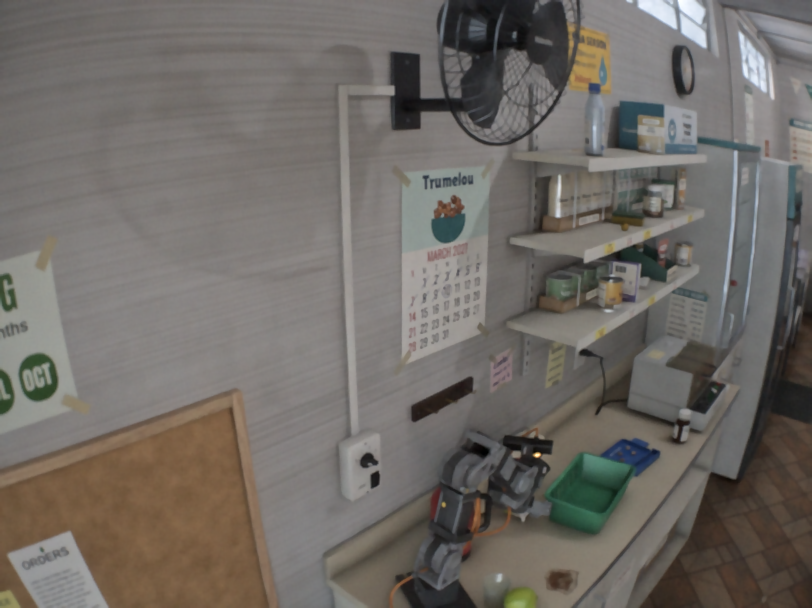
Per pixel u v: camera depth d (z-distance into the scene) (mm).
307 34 966
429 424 1456
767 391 2650
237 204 954
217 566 1053
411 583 1249
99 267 804
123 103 768
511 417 1741
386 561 1339
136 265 848
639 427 1891
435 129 1248
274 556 1176
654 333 2391
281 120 975
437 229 1316
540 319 1578
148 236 852
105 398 849
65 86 692
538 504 1392
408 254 1267
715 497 2786
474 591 1229
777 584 1971
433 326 1379
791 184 2309
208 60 849
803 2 2299
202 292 943
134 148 801
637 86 1954
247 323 1019
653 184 1834
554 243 1429
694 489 2146
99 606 861
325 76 1016
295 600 1250
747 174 2154
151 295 877
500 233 1497
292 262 1061
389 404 1333
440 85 1229
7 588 709
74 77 698
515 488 1254
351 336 1188
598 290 1650
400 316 1296
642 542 1553
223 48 861
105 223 796
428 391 1424
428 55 1184
